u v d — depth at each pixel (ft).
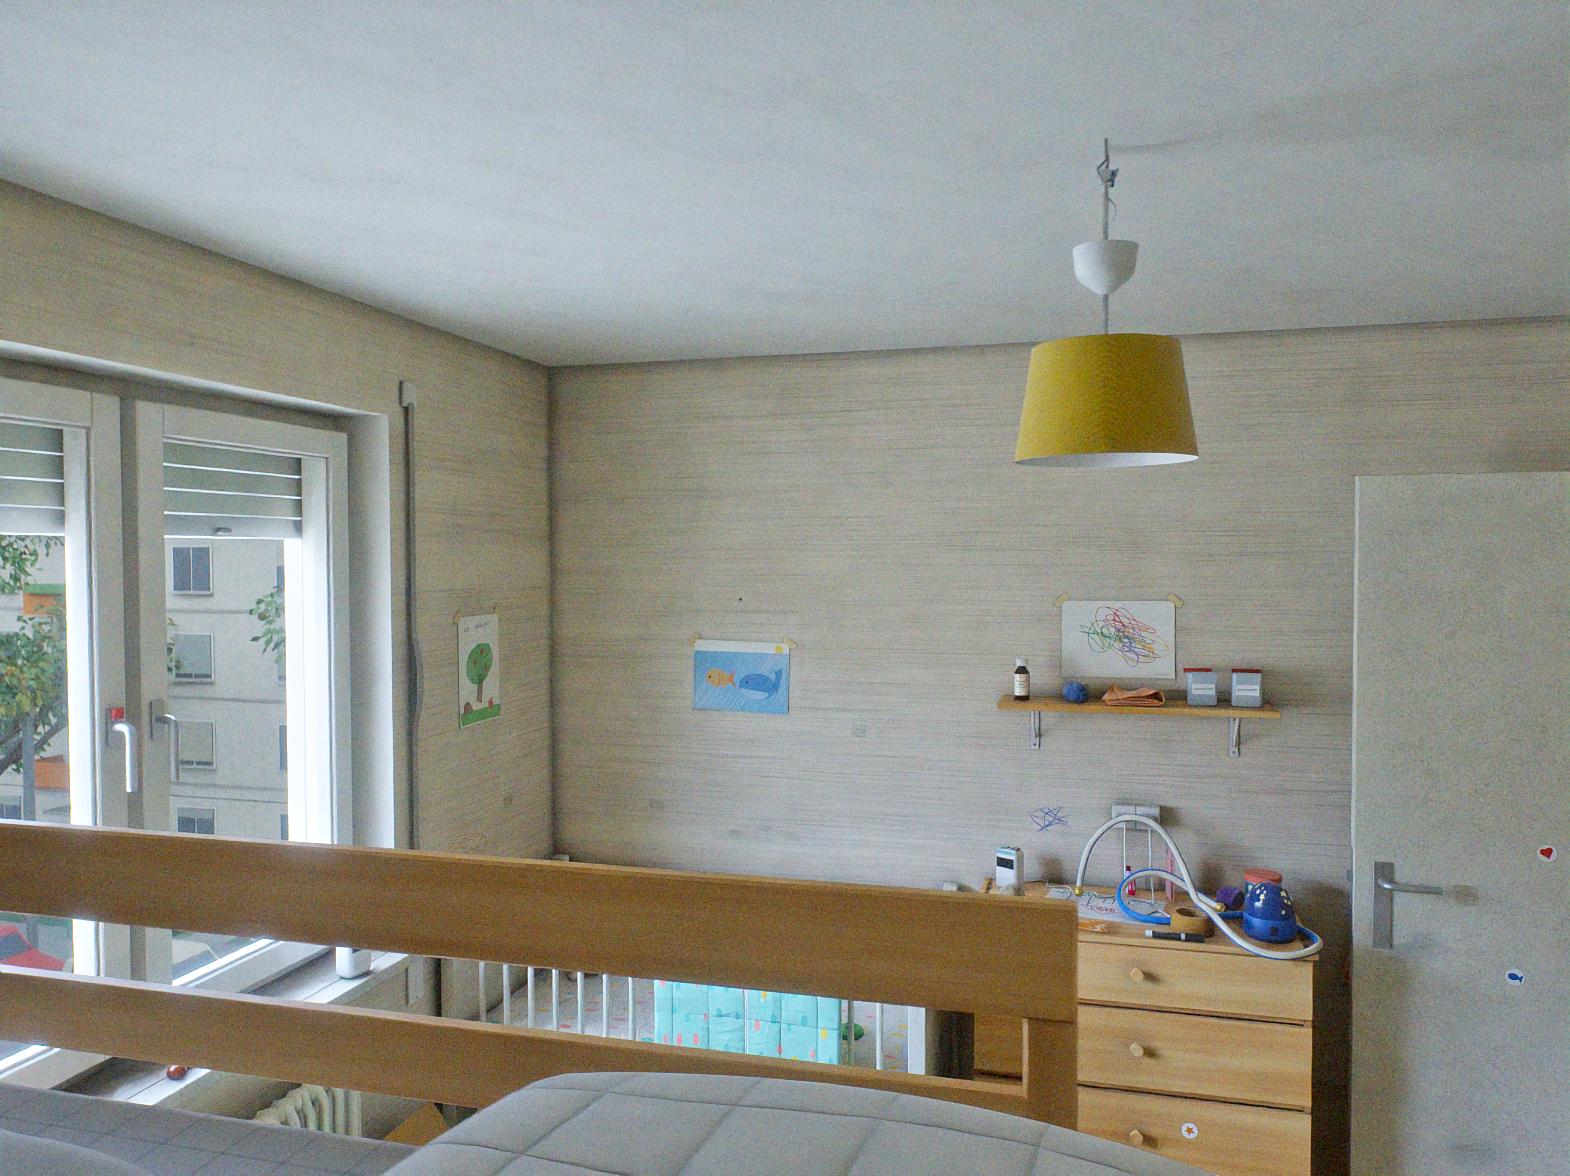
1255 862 9.862
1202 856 9.976
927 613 10.556
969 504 10.426
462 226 6.587
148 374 6.833
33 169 5.596
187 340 6.909
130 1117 3.292
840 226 6.609
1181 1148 8.695
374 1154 3.085
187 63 4.397
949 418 10.452
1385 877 8.705
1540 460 9.203
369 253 7.170
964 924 2.847
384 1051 3.313
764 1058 3.044
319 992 8.080
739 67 4.447
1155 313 9.030
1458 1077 8.609
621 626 11.373
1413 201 6.168
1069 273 7.733
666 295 8.355
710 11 3.988
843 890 2.932
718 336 9.932
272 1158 3.066
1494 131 5.146
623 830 11.430
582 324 9.398
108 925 6.693
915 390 10.527
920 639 10.581
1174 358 4.996
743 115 4.933
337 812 8.719
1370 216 6.441
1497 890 8.496
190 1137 3.178
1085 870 10.244
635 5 3.943
